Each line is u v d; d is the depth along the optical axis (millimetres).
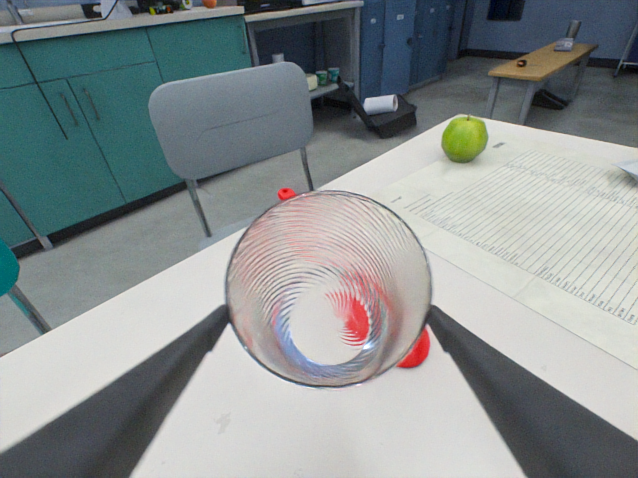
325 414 249
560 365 269
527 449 72
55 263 1596
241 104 841
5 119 1369
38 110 1429
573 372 263
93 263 1579
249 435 240
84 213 1708
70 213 1664
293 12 2133
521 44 4371
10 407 267
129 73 1604
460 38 4600
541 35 4182
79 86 1493
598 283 333
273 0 2087
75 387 278
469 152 531
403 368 274
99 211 1753
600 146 581
